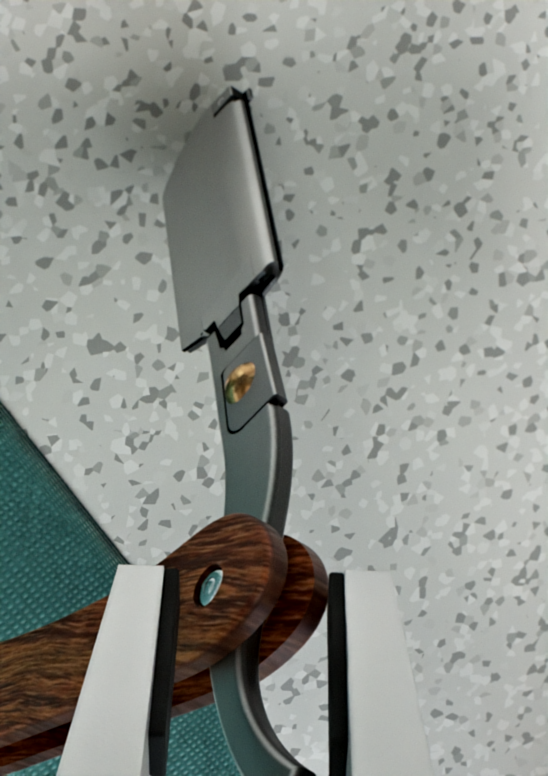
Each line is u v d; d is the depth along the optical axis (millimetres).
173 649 228
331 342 352
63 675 271
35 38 308
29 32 308
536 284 355
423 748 205
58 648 275
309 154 331
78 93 315
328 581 241
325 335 351
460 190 341
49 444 350
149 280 337
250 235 284
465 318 356
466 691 404
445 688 403
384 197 339
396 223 342
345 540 377
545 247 352
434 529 380
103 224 329
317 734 401
